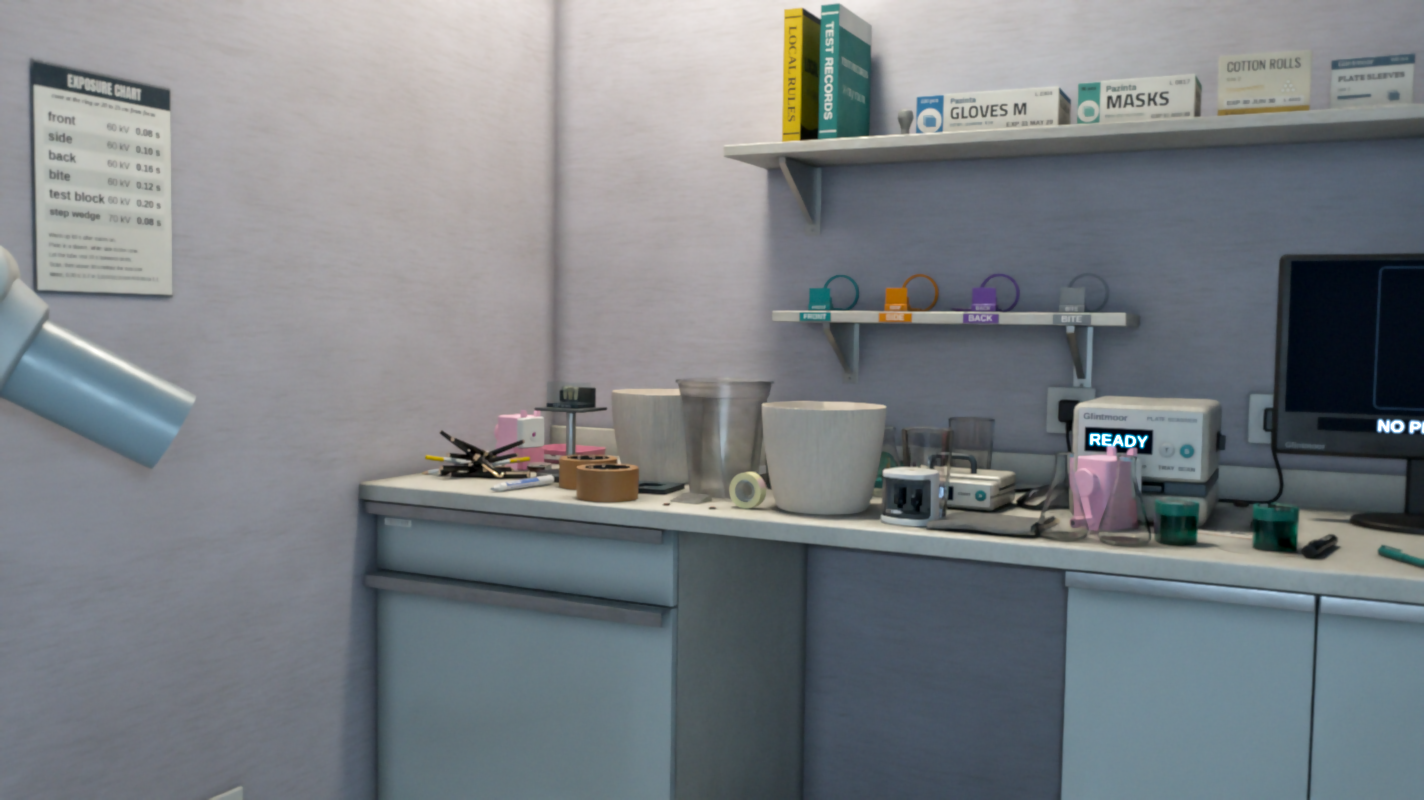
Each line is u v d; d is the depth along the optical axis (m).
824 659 2.379
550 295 2.604
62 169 1.580
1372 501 1.932
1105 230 2.107
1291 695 1.499
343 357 2.056
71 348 0.902
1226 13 2.005
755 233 2.401
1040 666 2.192
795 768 2.370
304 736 2.009
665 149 2.482
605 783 1.953
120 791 1.699
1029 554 1.594
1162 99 1.916
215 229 1.807
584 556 1.950
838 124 2.122
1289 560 1.497
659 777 1.907
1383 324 1.763
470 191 2.345
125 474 1.686
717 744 2.047
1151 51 2.060
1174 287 2.061
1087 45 2.105
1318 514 1.887
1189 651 1.549
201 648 1.814
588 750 1.964
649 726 1.911
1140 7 2.064
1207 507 1.721
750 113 2.394
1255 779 1.522
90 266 1.622
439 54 2.247
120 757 1.696
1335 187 1.947
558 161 2.598
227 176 1.823
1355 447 1.785
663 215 2.491
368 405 2.115
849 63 2.159
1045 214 2.151
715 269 2.444
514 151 2.468
